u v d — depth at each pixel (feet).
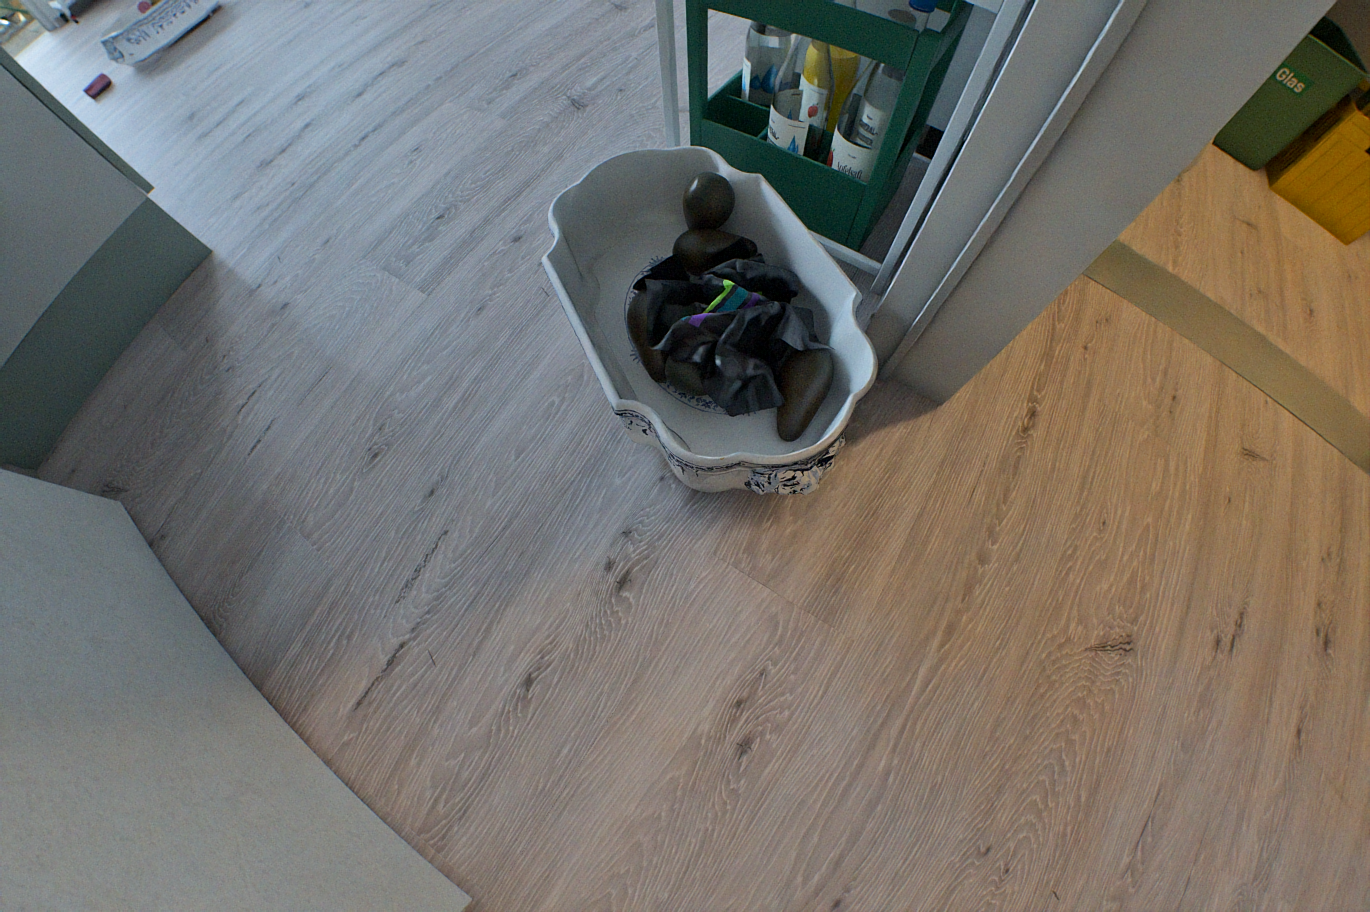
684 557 1.720
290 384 1.999
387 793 1.441
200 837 0.870
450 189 2.394
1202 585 1.625
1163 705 1.480
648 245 2.069
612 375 1.811
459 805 1.436
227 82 3.109
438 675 1.583
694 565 1.710
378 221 2.335
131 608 1.336
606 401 1.933
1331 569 1.610
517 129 2.556
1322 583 1.592
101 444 1.921
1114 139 0.786
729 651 1.609
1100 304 2.096
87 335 1.898
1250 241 2.307
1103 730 1.467
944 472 1.813
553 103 2.636
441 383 1.977
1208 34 0.540
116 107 3.256
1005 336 1.411
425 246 2.253
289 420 1.935
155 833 0.786
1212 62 0.568
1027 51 0.754
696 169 1.887
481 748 1.502
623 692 1.567
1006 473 1.807
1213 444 1.837
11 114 1.159
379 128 2.643
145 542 1.707
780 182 2.025
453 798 1.443
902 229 1.723
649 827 1.419
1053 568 1.676
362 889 1.080
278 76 3.038
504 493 1.808
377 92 2.804
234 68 3.195
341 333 2.086
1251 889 1.200
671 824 1.422
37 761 0.678
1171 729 1.447
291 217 2.394
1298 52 1.826
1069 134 0.836
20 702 0.743
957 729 1.499
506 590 1.685
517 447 1.871
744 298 1.625
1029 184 0.983
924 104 1.838
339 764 1.468
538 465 1.845
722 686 1.570
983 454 1.836
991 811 1.400
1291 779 1.327
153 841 0.766
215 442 1.907
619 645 1.619
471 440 1.885
